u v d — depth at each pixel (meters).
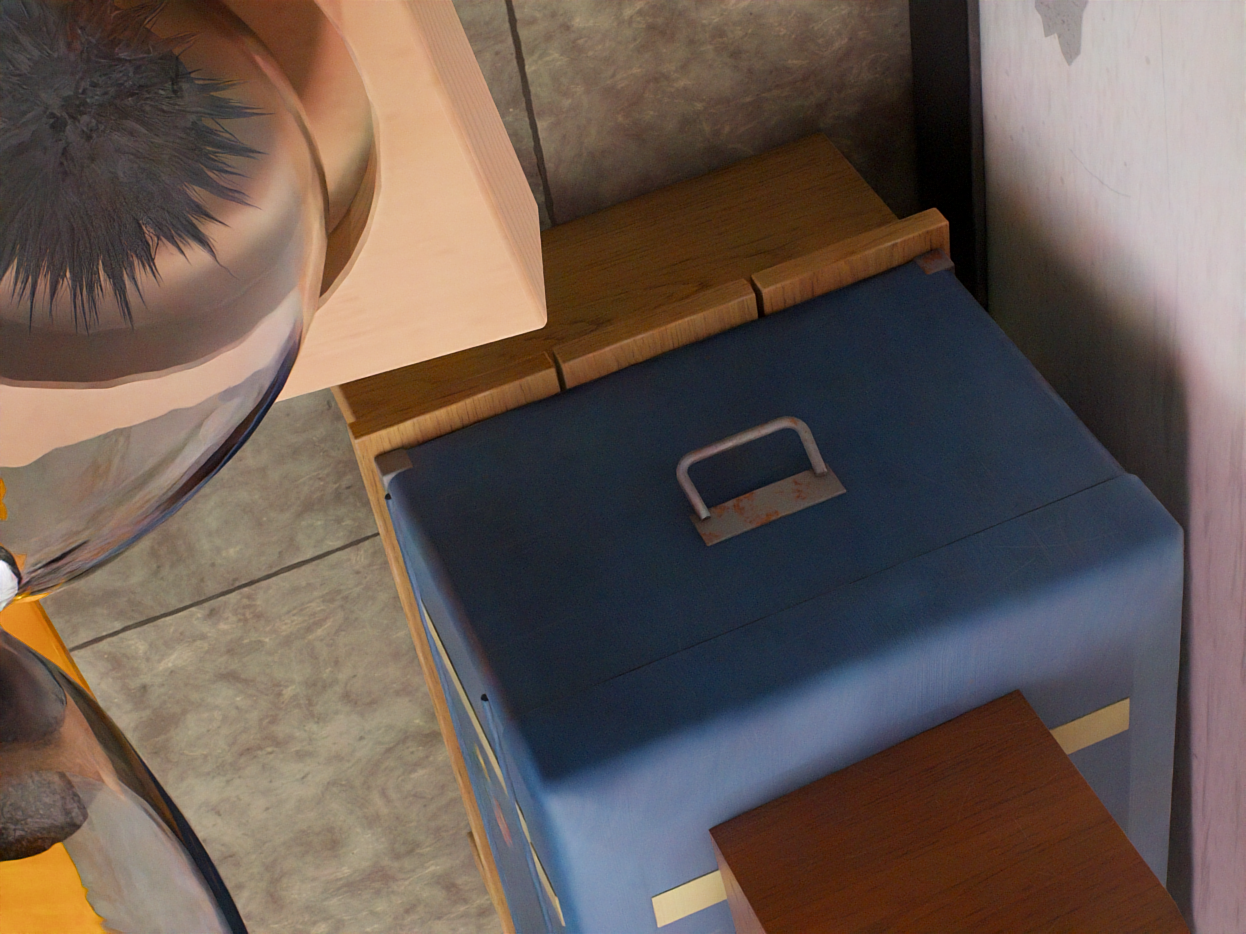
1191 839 1.816
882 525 1.413
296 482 1.779
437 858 2.143
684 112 1.694
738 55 1.680
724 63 1.680
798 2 1.670
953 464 1.444
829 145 1.739
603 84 1.650
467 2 1.562
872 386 1.509
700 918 1.404
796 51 1.698
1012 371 1.500
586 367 1.549
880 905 1.287
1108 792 1.493
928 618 1.347
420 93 0.222
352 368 0.248
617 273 1.660
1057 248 1.639
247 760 1.958
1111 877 1.271
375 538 1.850
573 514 1.459
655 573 1.410
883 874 1.302
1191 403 1.519
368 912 2.155
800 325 1.565
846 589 1.374
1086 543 1.373
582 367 1.548
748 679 1.332
